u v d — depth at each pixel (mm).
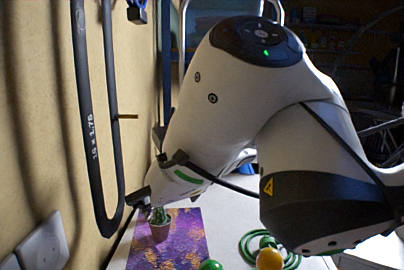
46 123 298
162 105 1054
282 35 174
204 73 175
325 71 3793
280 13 825
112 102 364
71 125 358
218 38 168
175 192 331
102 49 453
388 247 539
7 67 227
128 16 455
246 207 661
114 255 477
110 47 348
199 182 275
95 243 441
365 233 158
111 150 515
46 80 294
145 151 793
